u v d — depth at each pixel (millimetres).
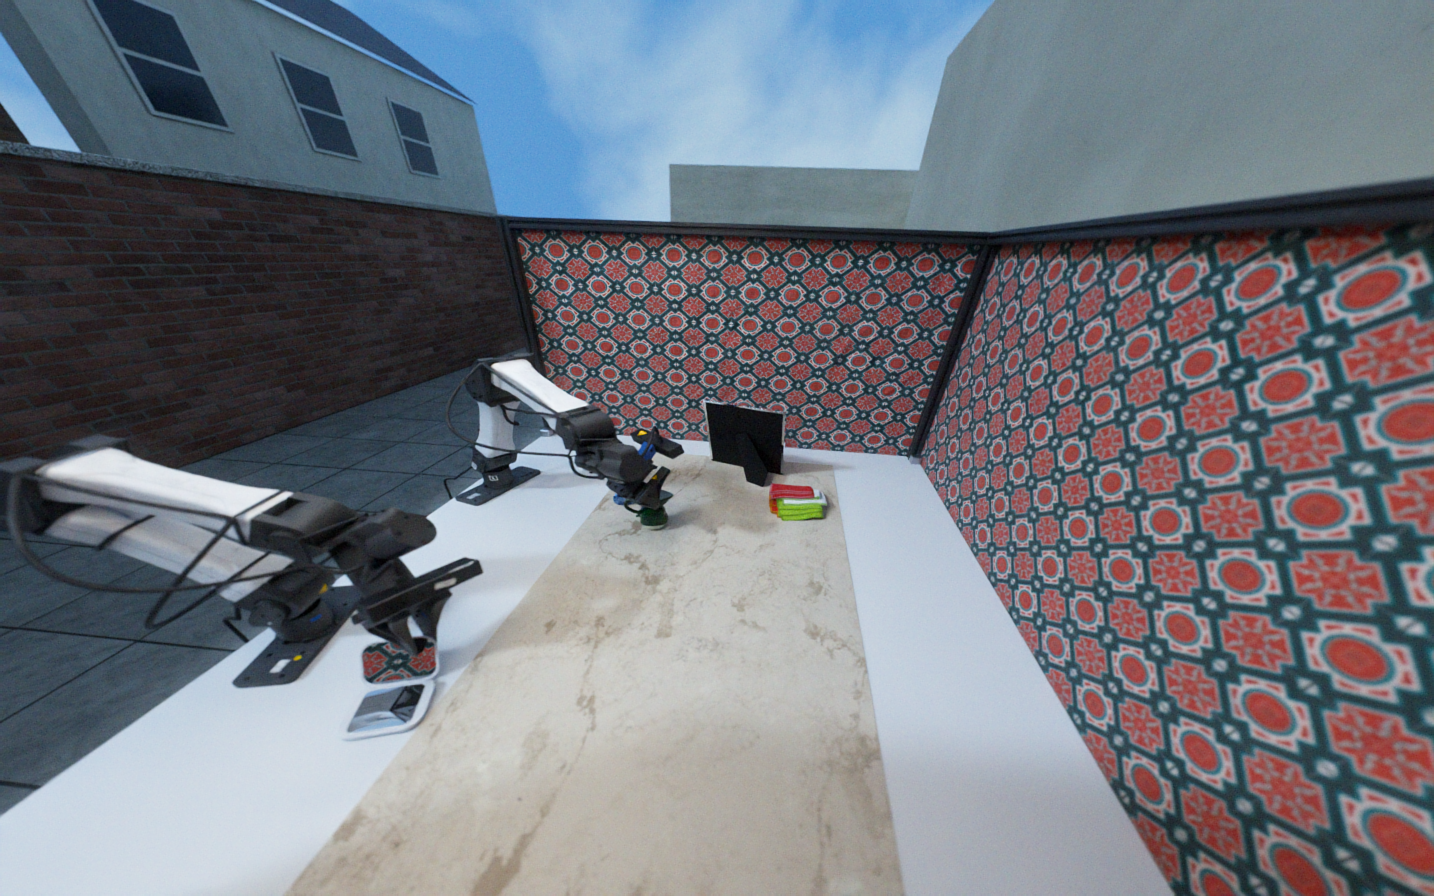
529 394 754
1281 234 405
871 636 699
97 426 2345
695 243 1060
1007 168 1422
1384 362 325
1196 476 456
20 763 1178
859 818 470
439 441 3178
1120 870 438
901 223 5194
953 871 433
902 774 513
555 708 570
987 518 869
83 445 482
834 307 1112
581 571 813
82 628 1582
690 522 973
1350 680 320
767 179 5058
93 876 408
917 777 511
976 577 839
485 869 420
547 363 1296
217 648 1527
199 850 427
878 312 1107
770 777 503
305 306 3303
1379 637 309
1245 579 398
